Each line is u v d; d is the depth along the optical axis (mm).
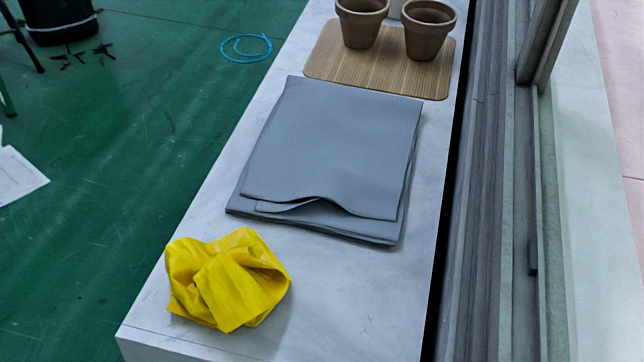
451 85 1143
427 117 1064
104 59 2516
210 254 798
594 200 806
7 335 1541
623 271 723
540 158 773
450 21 1120
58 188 1941
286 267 802
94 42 2612
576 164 854
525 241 650
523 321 574
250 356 702
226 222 857
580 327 648
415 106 1033
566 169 841
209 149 2116
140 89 2367
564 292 619
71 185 1954
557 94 977
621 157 1461
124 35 2666
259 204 860
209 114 2266
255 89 2401
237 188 887
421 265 814
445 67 1182
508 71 893
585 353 625
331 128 985
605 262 727
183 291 708
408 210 891
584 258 724
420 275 802
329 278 791
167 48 2601
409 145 977
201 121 2233
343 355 709
